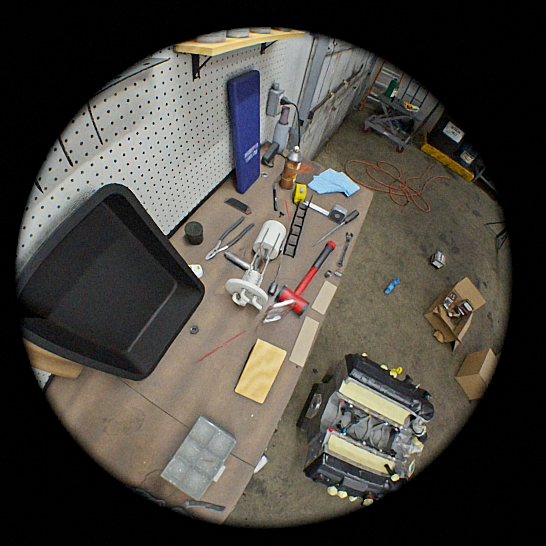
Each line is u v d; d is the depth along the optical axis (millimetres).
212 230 846
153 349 612
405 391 1089
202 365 634
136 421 542
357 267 2032
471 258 2362
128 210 430
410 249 2242
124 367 523
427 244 2322
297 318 738
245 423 582
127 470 479
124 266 531
